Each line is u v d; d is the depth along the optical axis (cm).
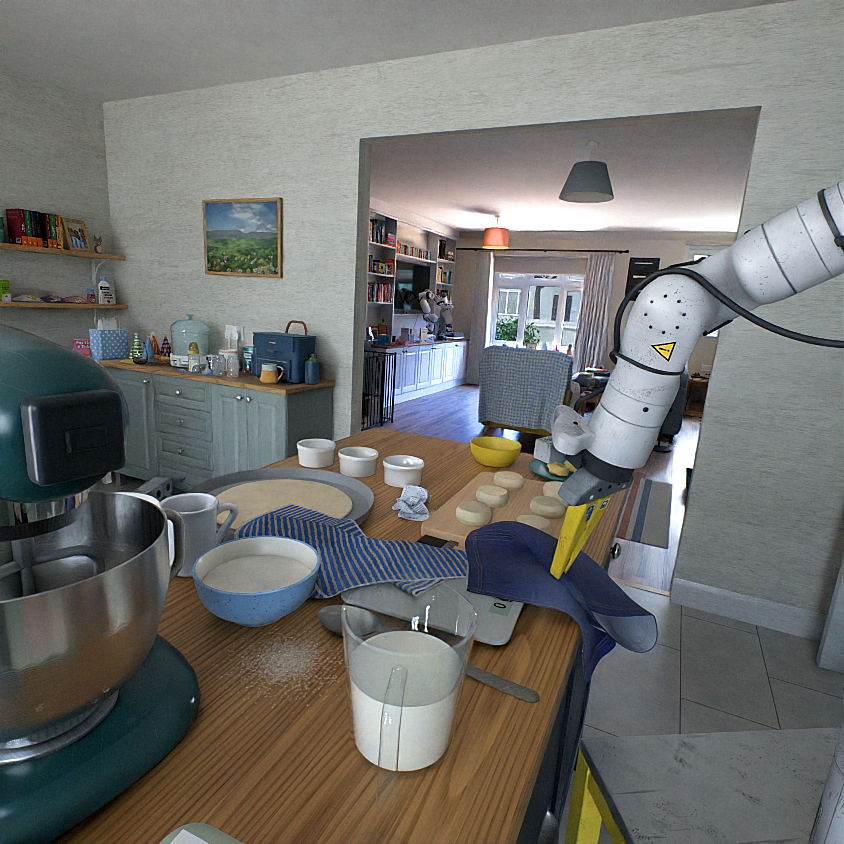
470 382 895.9
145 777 42.7
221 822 39.5
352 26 232.3
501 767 45.8
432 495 109.3
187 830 31.7
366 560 76.9
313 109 285.8
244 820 39.8
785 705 186.9
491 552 79.9
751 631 230.4
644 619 72.5
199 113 319.1
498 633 61.5
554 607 67.0
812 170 200.3
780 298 47.4
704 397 756.7
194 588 70.0
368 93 270.8
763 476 225.4
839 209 42.0
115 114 348.7
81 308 360.0
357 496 105.3
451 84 252.1
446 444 149.6
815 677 202.8
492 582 71.0
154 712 44.7
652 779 63.2
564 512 96.8
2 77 301.0
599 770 64.0
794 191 203.8
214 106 313.4
